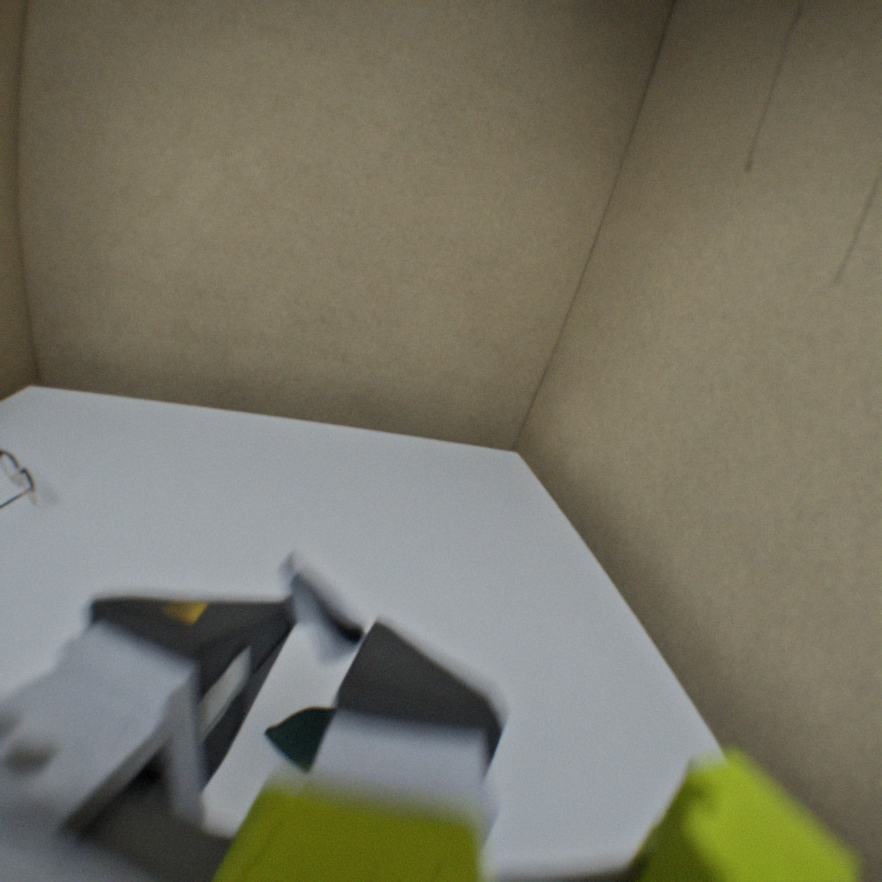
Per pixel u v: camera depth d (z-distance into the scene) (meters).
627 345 0.541
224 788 0.134
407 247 0.558
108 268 0.417
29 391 0.366
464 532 0.442
